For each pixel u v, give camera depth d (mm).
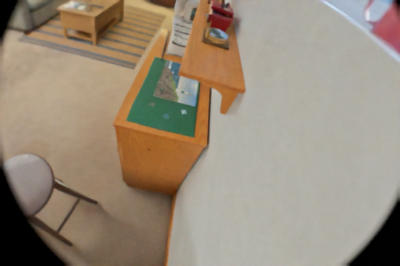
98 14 2029
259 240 284
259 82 465
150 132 712
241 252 321
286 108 326
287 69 353
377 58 169
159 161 926
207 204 602
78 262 861
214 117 821
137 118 732
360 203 149
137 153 876
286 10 405
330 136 215
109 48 2331
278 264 222
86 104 1661
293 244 213
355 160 171
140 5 3608
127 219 1154
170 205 1324
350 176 171
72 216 1029
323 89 247
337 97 218
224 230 423
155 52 1084
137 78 888
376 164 147
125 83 2015
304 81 293
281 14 426
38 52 1865
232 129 568
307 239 195
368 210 139
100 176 1286
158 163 946
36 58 1796
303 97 287
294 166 265
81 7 2009
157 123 749
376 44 172
